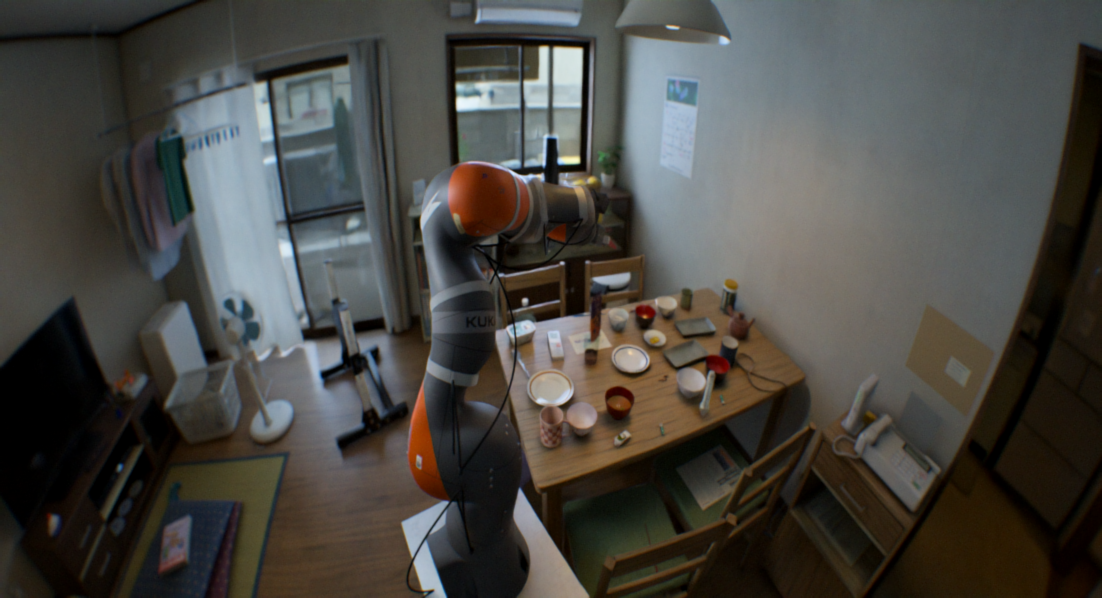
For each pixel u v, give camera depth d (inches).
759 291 72.24
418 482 26.40
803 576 47.66
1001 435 68.35
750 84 66.98
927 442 34.72
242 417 80.10
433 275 28.13
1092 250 32.26
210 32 68.67
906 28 34.68
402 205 108.84
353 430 79.99
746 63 66.92
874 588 43.87
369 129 92.77
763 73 63.17
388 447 80.61
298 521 61.18
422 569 33.49
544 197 34.93
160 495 54.22
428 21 92.99
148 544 44.36
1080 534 27.61
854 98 45.65
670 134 96.47
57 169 37.57
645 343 67.53
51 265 36.71
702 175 86.23
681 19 37.69
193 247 83.84
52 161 35.72
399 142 102.12
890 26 37.01
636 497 53.97
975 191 29.44
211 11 66.78
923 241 37.82
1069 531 31.83
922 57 33.44
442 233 28.41
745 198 73.37
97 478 39.97
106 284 56.23
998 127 25.05
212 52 70.85
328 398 91.04
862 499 38.20
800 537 48.89
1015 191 24.07
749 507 51.15
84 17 34.77
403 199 108.33
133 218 55.39
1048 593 29.68
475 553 29.05
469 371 27.24
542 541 37.33
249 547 53.38
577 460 46.67
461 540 29.16
